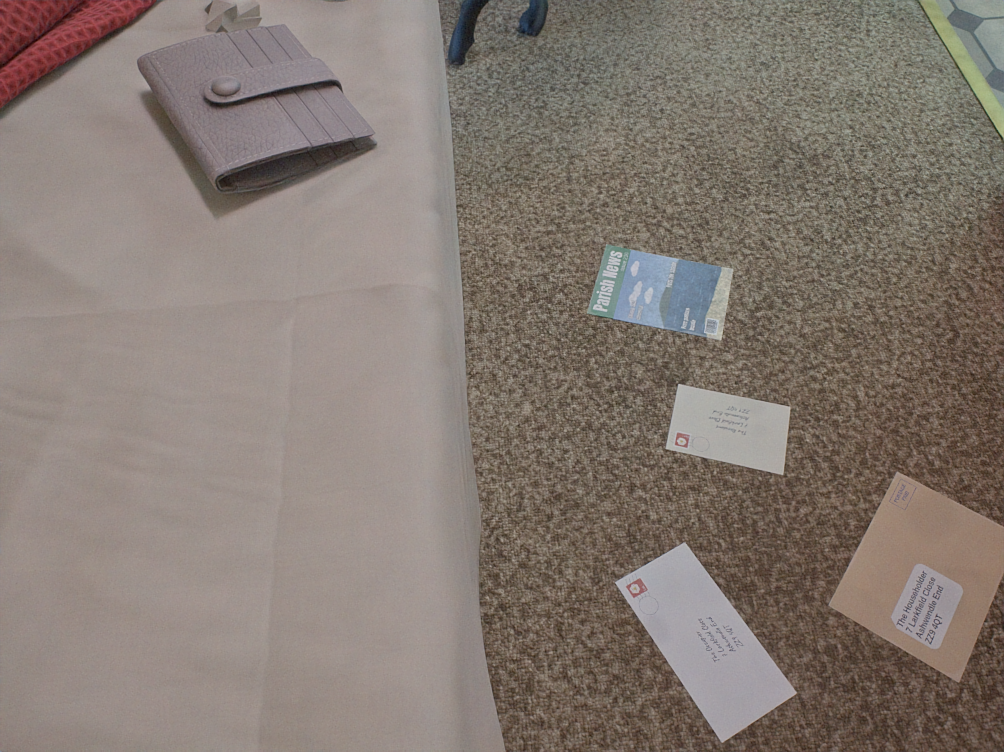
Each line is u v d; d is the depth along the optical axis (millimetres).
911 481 1177
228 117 381
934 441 1213
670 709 1015
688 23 1792
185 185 383
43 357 330
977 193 1491
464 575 320
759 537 1136
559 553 1129
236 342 332
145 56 407
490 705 362
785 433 1224
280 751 247
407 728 246
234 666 261
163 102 391
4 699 257
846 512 1154
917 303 1355
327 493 292
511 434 1234
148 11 460
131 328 337
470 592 371
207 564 280
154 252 360
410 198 370
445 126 562
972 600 1082
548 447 1220
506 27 1798
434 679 256
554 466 1203
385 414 307
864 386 1269
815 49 1732
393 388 313
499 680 1038
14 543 286
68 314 341
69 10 443
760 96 1652
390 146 392
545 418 1248
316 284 346
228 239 363
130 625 269
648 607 1084
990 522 1141
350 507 288
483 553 1131
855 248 1424
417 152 390
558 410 1256
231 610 271
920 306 1352
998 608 1076
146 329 336
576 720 1010
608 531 1145
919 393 1260
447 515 293
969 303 1353
